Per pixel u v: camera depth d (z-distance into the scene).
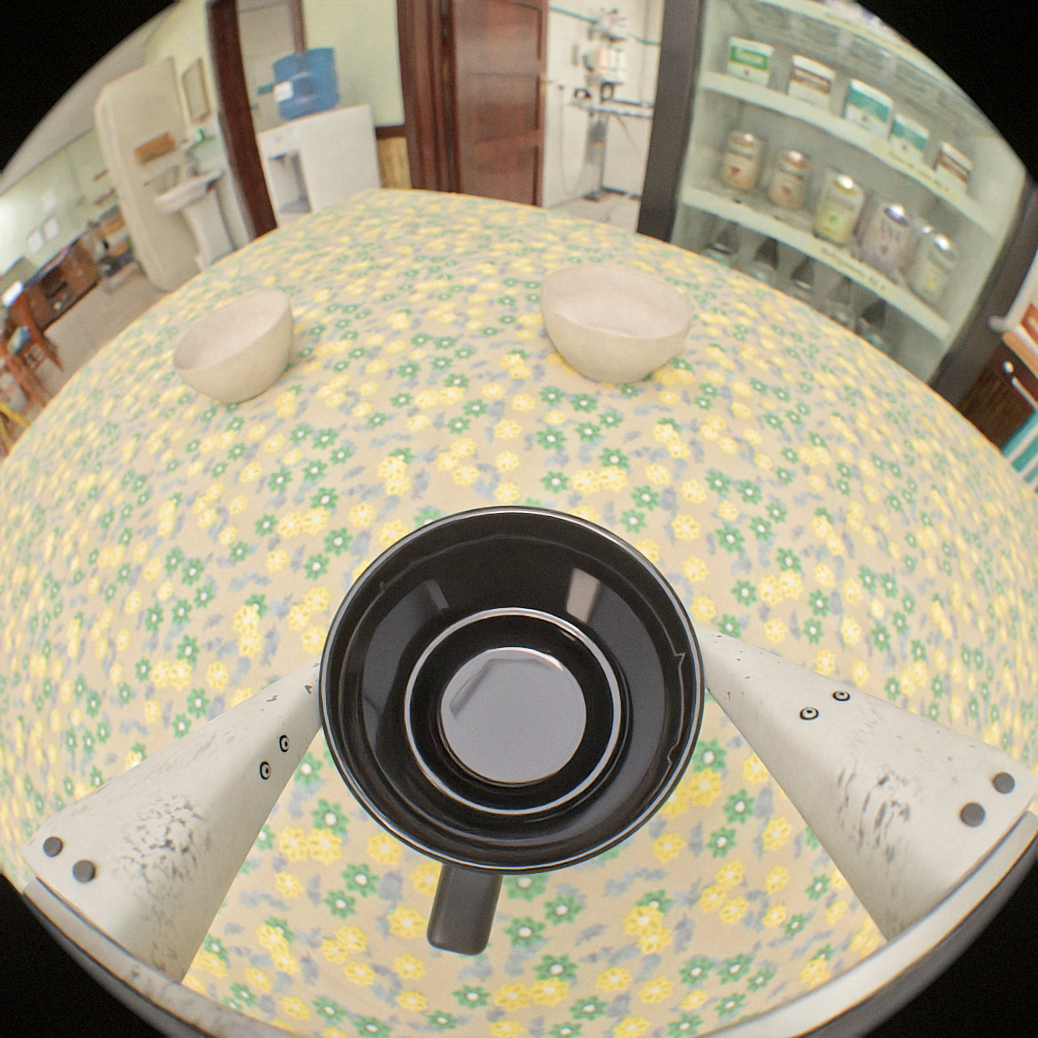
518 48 1.052
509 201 1.737
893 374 0.313
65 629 0.167
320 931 0.107
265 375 0.255
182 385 0.285
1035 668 0.139
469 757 0.150
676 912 0.115
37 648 0.155
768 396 0.271
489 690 0.164
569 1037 0.080
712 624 0.184
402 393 0.264
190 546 0.203
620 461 0.234
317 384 0.272
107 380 0.310
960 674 0.154
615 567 0.113
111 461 0.243
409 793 0.096
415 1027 0.081
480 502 0.219
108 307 2.449
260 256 0.432
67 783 0.114
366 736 0.097
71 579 0.186
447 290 0.337
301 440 0.244
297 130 0.835
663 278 0.362
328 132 0.916
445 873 0.076
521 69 1.155
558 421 0.250
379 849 0.132
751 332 0.318
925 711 0.147
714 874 0.123
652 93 2.356
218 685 0.164
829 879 0.110
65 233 2.329
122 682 0.157
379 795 0.079
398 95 0.939
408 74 0.840
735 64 0.287
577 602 0.143
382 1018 0.083
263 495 0.222
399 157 1.177
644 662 0.119
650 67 2.119
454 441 0.241
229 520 0.213
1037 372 0.274
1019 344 0.284
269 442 0.244
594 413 0.254
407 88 0.893
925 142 0.217
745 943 0.100
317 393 0.267
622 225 2.435
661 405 0.260
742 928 0.105
